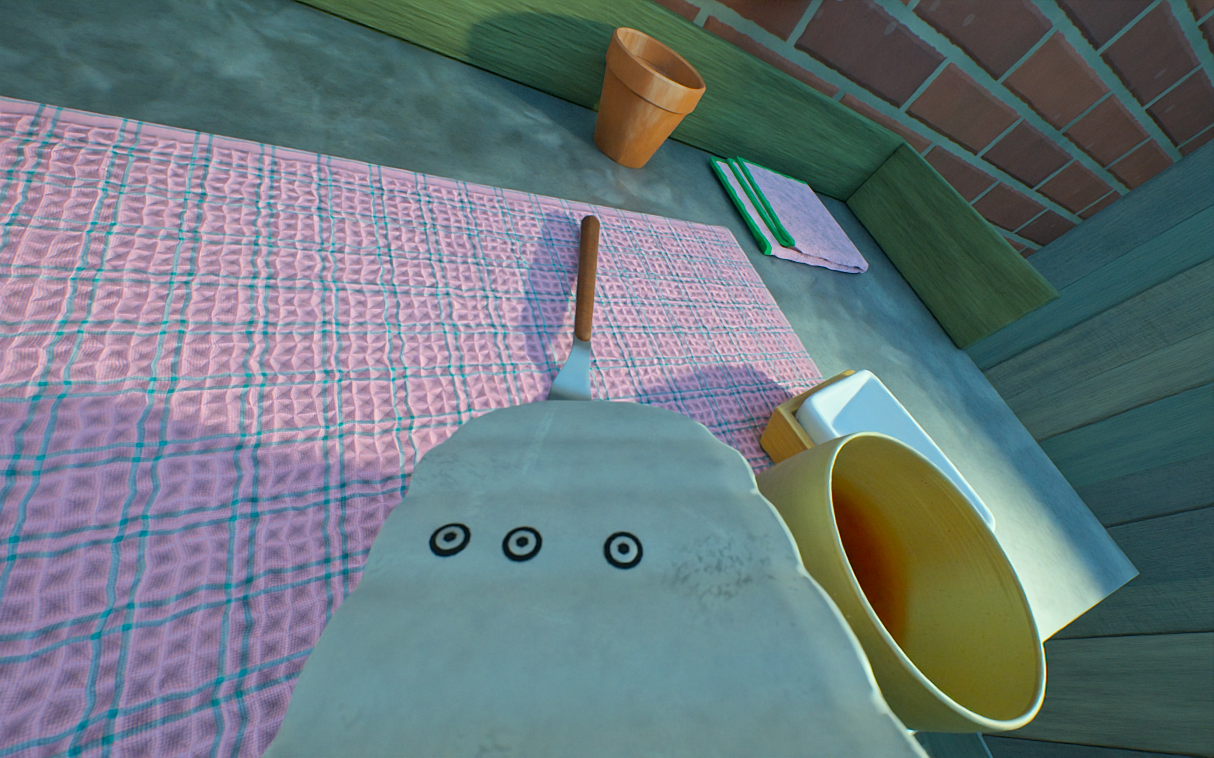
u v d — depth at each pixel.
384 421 0.176
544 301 0.254
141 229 0.177
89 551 0.121
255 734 0.116
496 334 0.225
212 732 0.113
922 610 0.152
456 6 0.344
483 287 0.239
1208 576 0.783
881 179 0.594
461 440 0.120
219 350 0.164
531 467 0.109
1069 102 0.617
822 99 0.490
